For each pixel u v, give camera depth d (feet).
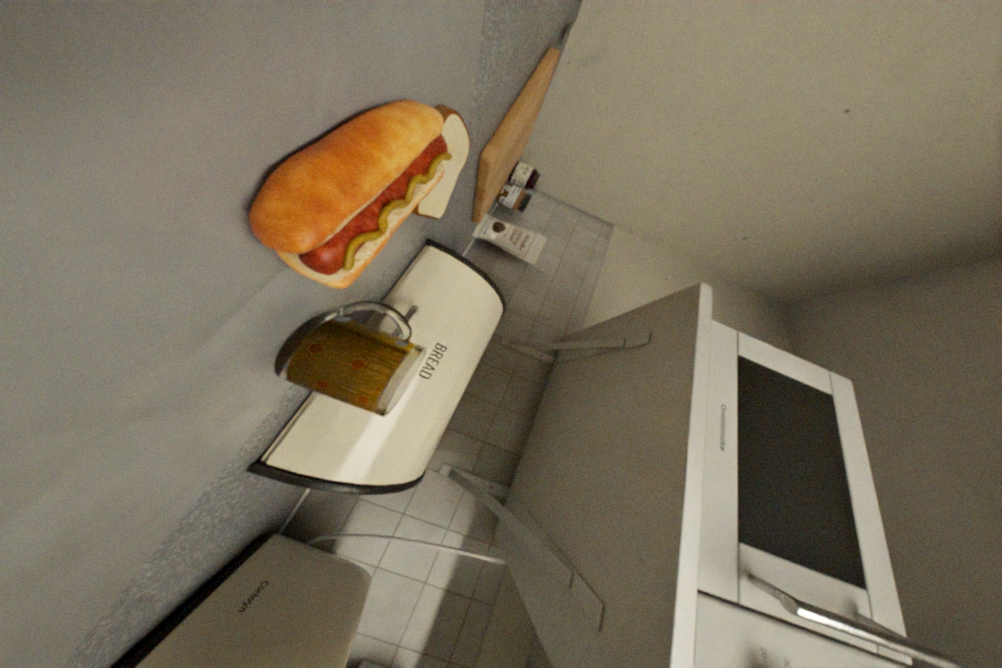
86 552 0.424
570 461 1.347
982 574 1.567
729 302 3.101
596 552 0.942
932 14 1.304
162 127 0.261
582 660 0.798
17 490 0.300
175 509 0.571
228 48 0.275
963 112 1.535
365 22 0.400
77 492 0.361
